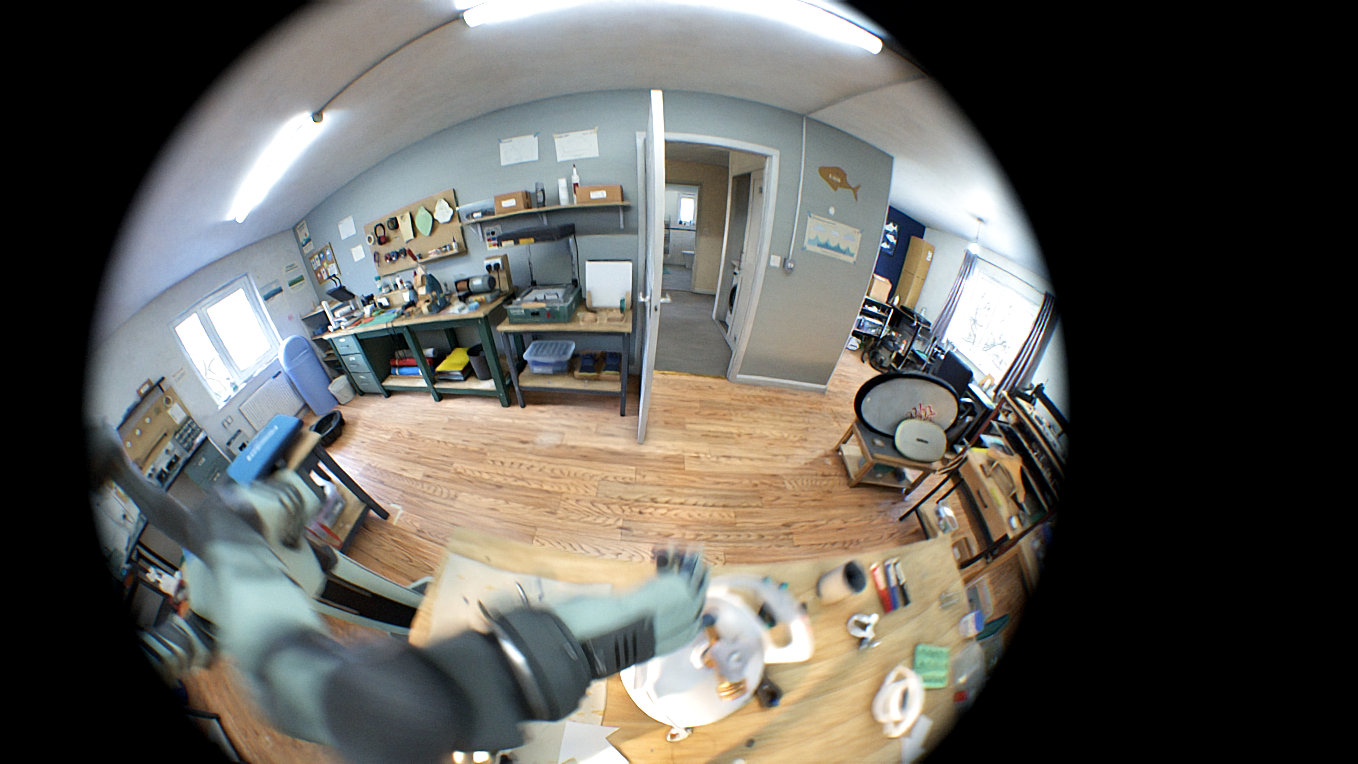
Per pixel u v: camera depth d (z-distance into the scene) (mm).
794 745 140
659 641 105
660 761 195
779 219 1283
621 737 244
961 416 969
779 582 412
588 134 1208
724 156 2236
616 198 1353
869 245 1078
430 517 1513
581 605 110
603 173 1399
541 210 1516
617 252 1795
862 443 1214
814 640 292
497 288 1979
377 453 1967
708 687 184
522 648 80
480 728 55
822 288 1487
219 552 67
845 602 322
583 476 1701
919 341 1890
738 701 166
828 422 1797
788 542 1164
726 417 1981
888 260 1934
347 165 1122
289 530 232
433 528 1454
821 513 1235
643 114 1040
